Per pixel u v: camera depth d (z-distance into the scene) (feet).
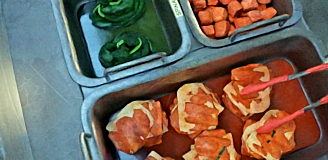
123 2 1.504
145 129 1.319
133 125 1.324
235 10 1.486
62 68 1.316
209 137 1.318
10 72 1.258
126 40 1.436
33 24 1.371
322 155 1.230
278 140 1.315
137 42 1.440
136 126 1.326
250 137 1.328
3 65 1.204
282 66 1.546
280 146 1.317
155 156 1.306
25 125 1.244
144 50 1.498
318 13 1.416
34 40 1.349
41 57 1.328
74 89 1.291
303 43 1.407
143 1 1.607
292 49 1.482
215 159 1.299
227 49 1.340
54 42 1.348
